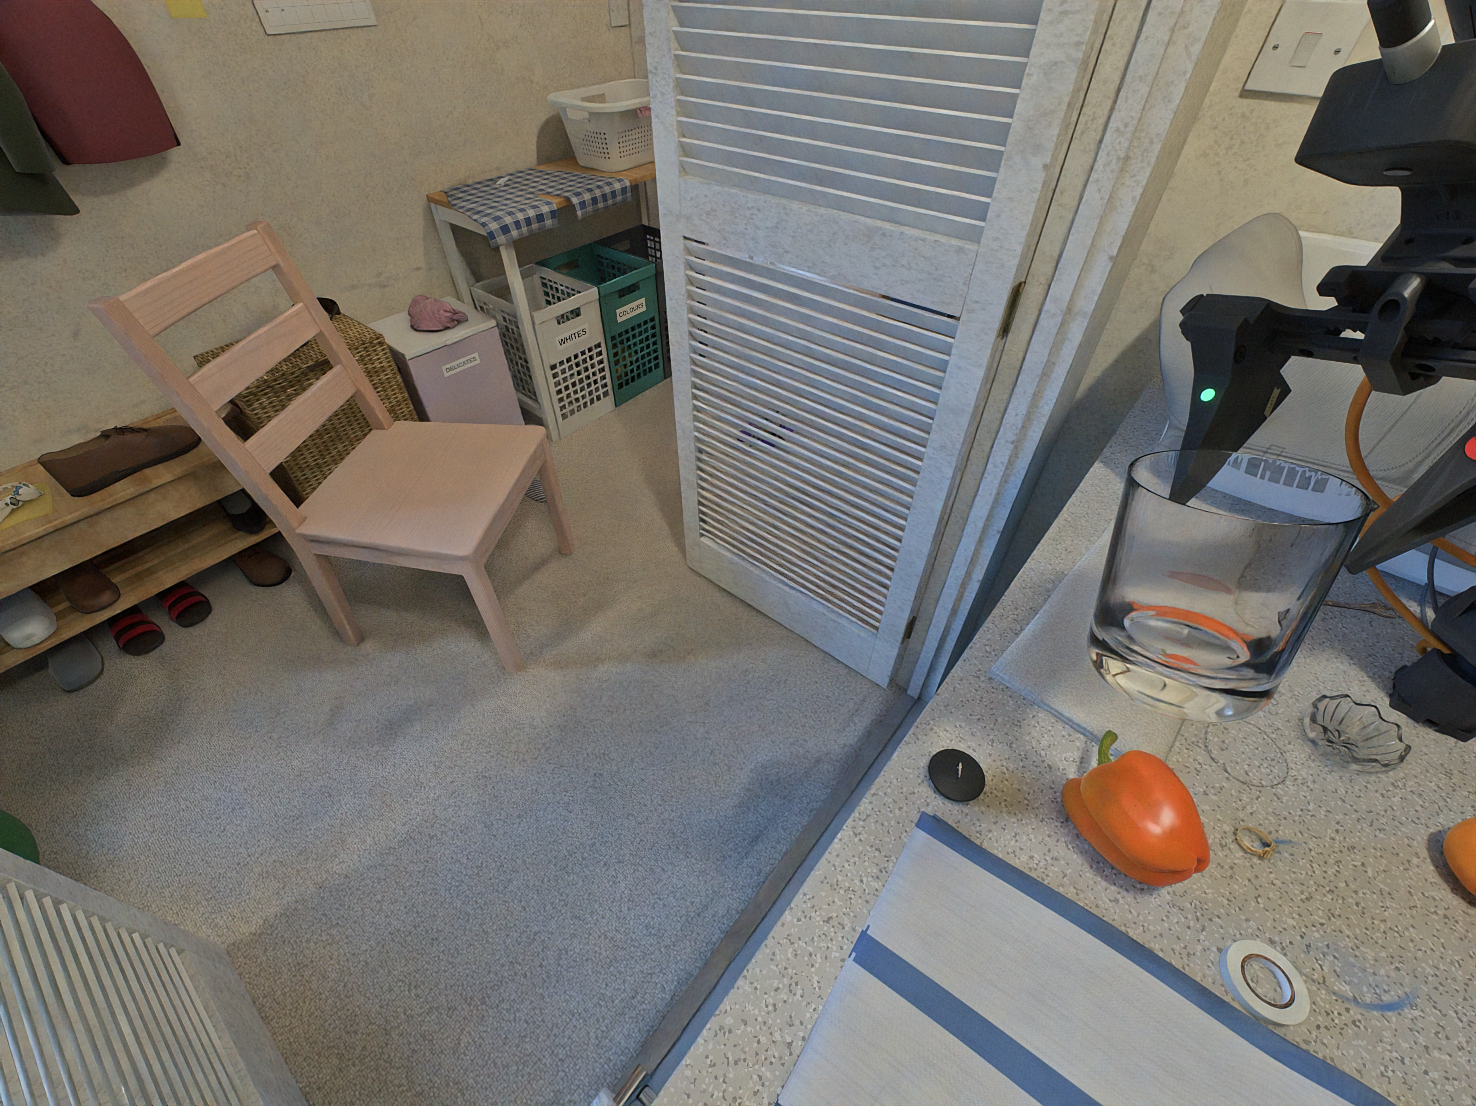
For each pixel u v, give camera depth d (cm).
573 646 172.3
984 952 42.3
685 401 149.0
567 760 148.6
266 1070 101.0
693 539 181.7
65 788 144.3
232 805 141.3
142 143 147.4
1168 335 64.2
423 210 206.6
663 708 158.4
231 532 181.7
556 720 156.1
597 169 221.3
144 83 143.7
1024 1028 39.5
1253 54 75.5
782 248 108.5
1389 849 47.6
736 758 148.7
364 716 157.2
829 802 140.7
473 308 229.5
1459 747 53.4
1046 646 59.9
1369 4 17.2
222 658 170.1
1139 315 97.8
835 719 155.9
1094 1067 38.1
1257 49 75.0
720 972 117.8
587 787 143.9
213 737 153.3
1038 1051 38.7
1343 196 77.1
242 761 148.8
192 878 130.4
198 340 176.6
